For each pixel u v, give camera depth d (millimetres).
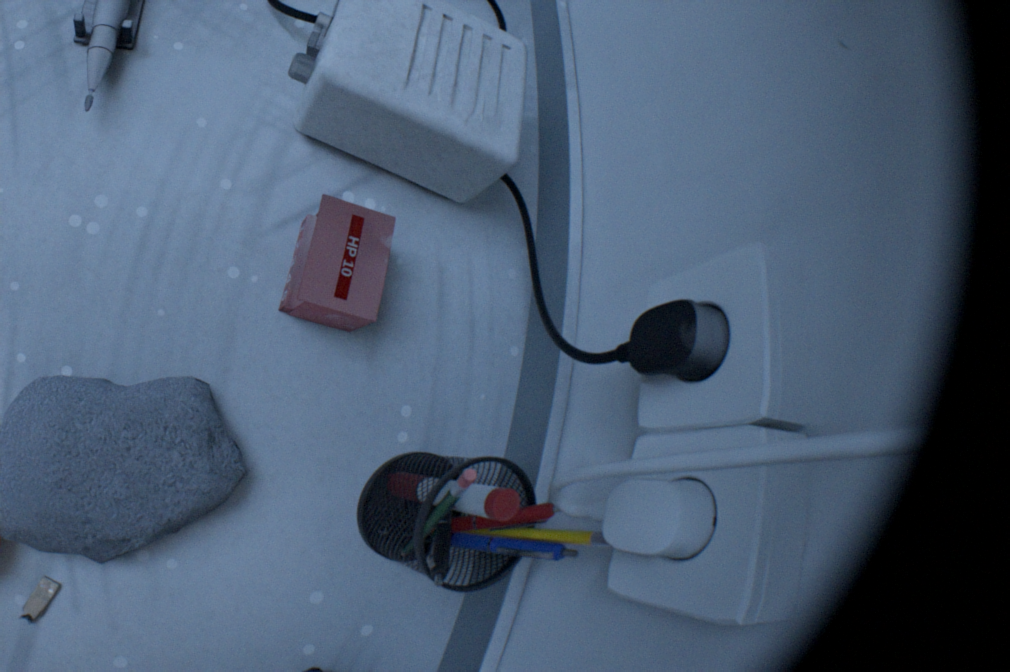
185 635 284
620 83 354
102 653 277
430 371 366
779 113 184
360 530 312
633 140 324
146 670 272
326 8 500
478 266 400
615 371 271
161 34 481
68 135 438
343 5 389
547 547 205
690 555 129
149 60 469
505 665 222
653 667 131
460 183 387
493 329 378
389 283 394
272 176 429
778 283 148
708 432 151
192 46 476
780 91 185
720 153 228
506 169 348
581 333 323
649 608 155
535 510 227
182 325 380
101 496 291
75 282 391
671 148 277
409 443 343
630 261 294
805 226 155
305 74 403
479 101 361
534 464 294
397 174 419
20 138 436
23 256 397
